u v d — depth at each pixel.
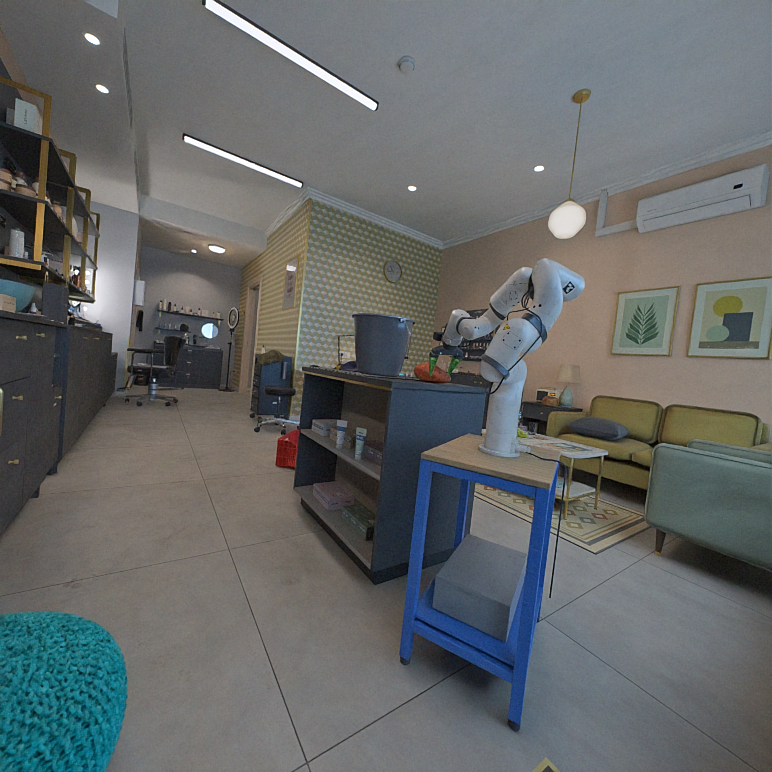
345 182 3.994
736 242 2.747
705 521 1.623
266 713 0.809
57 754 0.519
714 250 2.853
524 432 2.589
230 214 5.296
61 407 2.041
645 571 1.635
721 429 2.540
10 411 1.233
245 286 7.124
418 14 2.018
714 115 2.512
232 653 0.959
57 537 1.414
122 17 2.113
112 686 0.645
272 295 5.420
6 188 2.010
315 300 4.450
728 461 1.583
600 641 1.151
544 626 1.194
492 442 1.050
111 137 3.091
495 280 4.684
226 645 0.983
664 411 2.869
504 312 1.183
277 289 5.216
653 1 1.824
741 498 1.532
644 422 2.929
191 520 1.665
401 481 1.305
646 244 3.255
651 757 0.801
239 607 1.134
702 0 1.796
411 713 0.844
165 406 4.581
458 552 1.150
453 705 0.876
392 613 1.180
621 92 2.401
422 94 2.601
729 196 2.652
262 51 2.375
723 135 2.692
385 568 1.299
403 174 3.703
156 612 1.076
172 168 4.090
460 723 0.833
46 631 0.692
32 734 0.522
